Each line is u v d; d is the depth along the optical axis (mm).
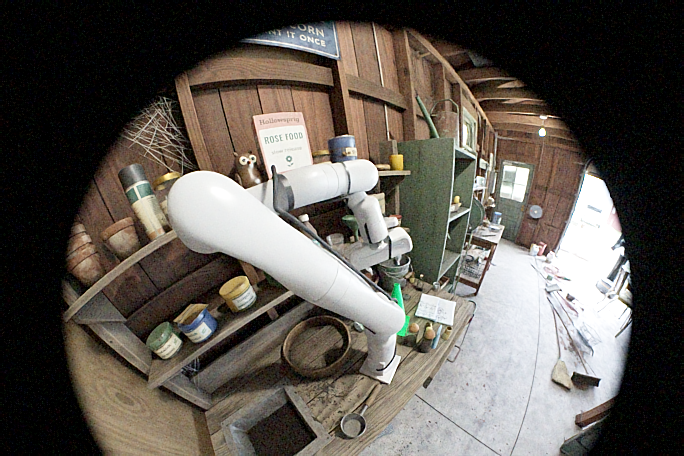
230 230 149
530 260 2506
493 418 946
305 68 301
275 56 236
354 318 338
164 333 340
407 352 672
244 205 153
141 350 336
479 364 1324
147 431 269
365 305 318
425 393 1258
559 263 2296
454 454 850
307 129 498
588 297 1443
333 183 257
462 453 838
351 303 296
